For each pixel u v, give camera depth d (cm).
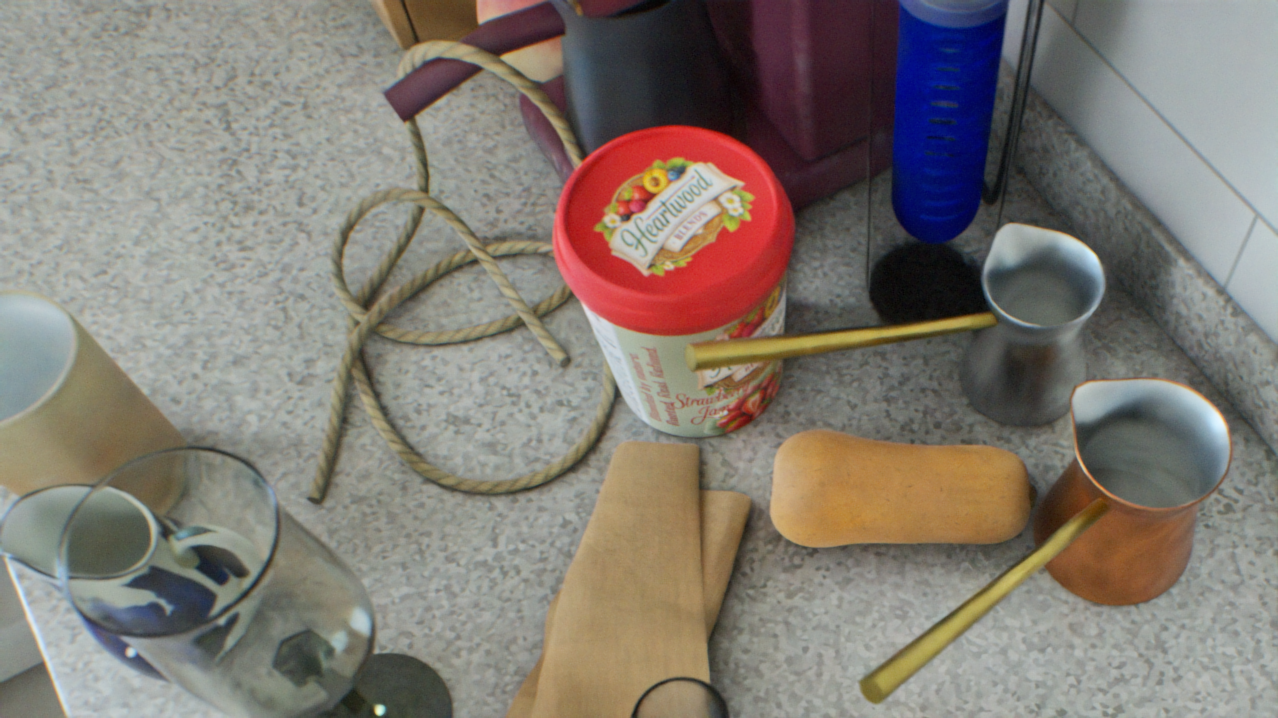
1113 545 52.4
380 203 61.9
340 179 66.7
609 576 53.8
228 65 70.2
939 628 42.6
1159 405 51.9
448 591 56.6
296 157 67.3
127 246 64.9
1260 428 59.3
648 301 49.2
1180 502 57.3
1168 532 51.7
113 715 54.2
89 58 70.4
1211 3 48.6
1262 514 58.2
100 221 65.5
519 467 59.3
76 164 67.2
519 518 58.2
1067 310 59.1
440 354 62.0
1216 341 58.8
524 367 61.7
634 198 51.5
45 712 150.9
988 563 57.2
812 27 55.1
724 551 55.8
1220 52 49.6
